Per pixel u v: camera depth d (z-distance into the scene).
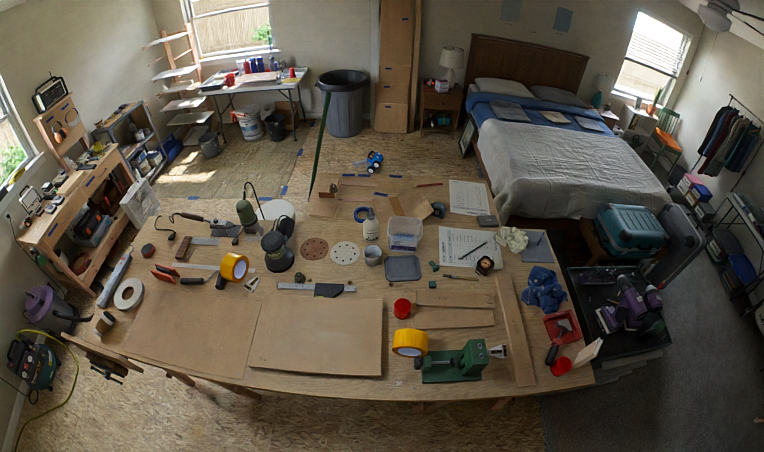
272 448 1.347
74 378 1.368
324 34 2.998
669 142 3.106
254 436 1.382
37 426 0.986
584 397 1.516
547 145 2.278
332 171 3.023
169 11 2.582
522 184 1.908
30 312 1.237
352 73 3.279
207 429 1.368
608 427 1.350
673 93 2.987
